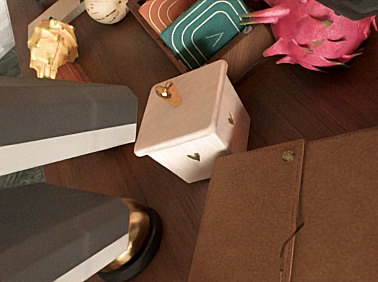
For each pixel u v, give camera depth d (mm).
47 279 69
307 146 475
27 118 61
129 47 870
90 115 76
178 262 529
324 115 535
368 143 439
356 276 376
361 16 371
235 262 436
